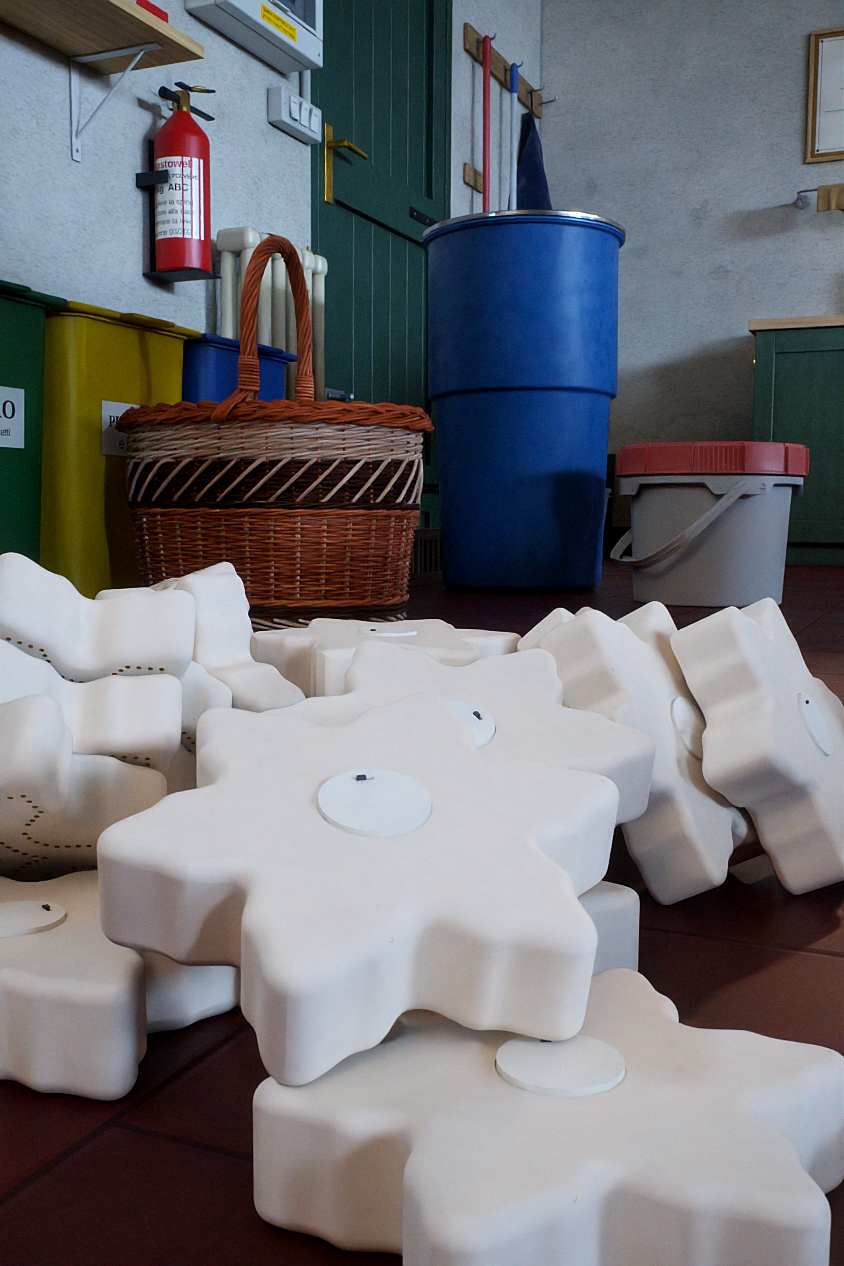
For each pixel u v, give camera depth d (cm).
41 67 211.5
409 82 352.8
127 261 235.5
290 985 24.5
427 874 27.8
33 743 37.1
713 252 430.6
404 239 354.7
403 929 26.4
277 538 154.2
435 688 42.0
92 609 45.3
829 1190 27.2
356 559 155.9
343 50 315.5
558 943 26.2
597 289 230.9
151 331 179.3
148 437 159.8
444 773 31.8
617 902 39.0
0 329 152.1
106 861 28.2
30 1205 26.8
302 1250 25.3
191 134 234.2
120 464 175.8
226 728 33.1
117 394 174.0
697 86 427.7
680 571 204.4
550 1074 26.1
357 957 25.4
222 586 53.0
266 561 155.0
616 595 232.7
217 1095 32.0
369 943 25.6
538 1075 26.1
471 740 33.7
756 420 382.8
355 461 153.8
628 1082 26.1
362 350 333.5
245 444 153.3
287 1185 25.5
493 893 27.3
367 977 25.7
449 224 230.1
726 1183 22.2
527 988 26.8
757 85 419.6
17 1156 28.9
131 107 234.4
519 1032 27.5
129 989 31.5
